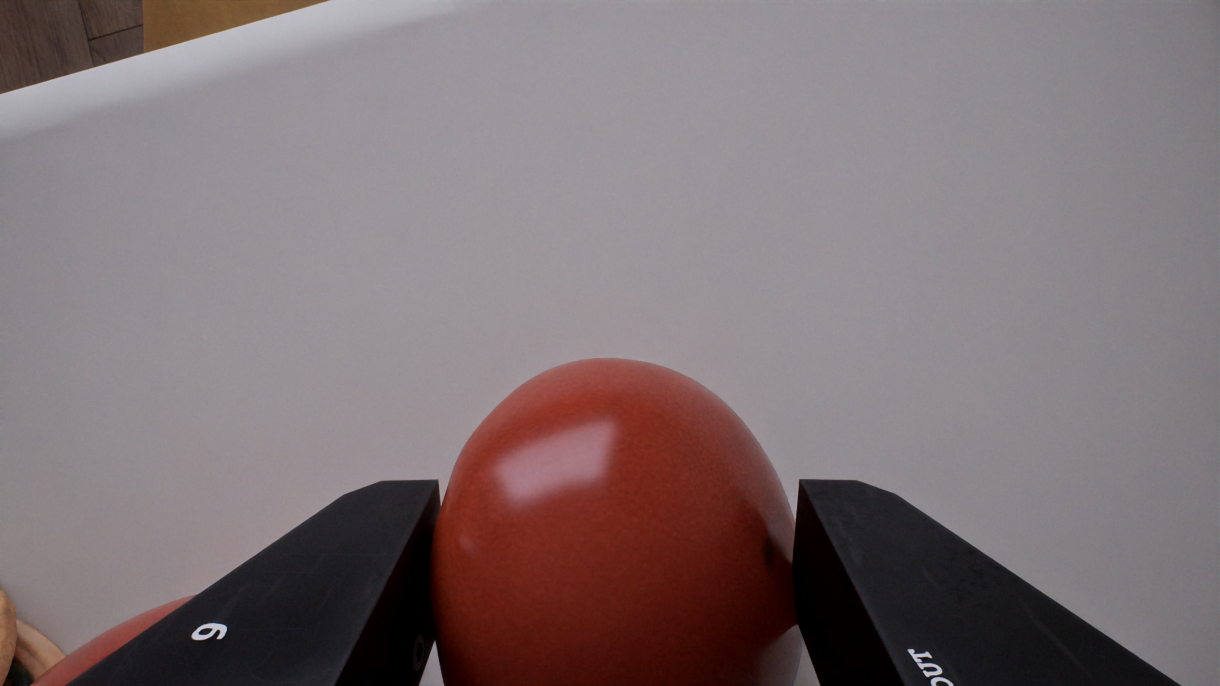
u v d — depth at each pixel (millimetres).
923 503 179
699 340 184
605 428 115
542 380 131
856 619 95
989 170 188
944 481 180
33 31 982
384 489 122
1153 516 179
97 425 183
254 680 80
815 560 114
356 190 189
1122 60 191
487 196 189
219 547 180
